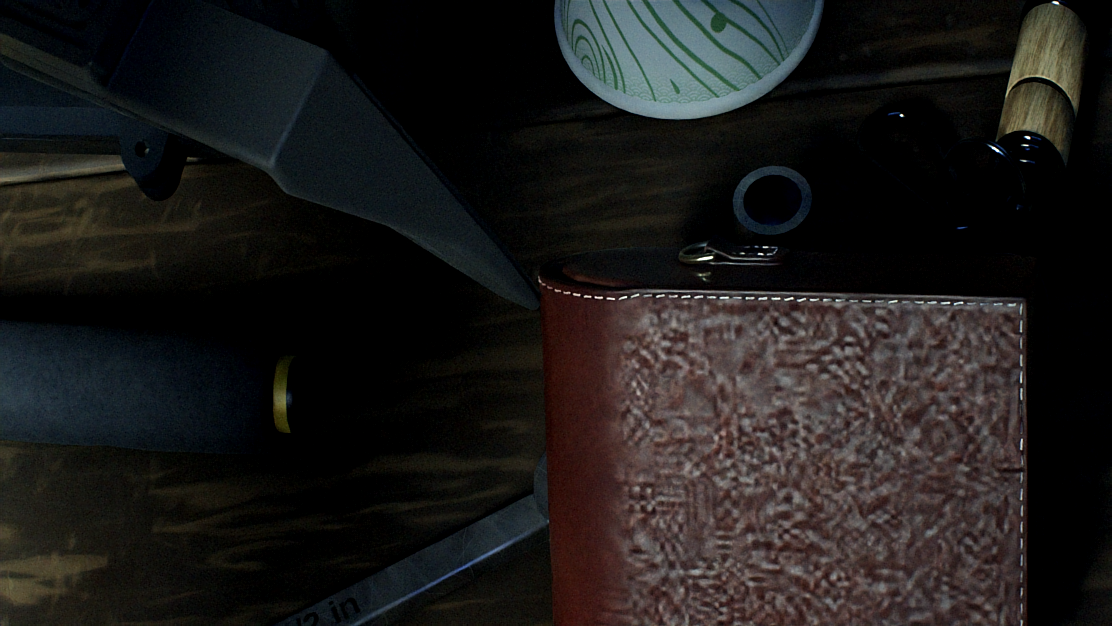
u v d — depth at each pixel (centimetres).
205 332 75.0
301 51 53.9
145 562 74.3
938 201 78.8
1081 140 79.6
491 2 85.7
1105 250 77.0
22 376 75.1
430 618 72.1
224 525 74.7
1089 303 75.9
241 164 82.8
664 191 80.2
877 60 82.3
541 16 85.1
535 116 82.8
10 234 82.2
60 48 56.7
